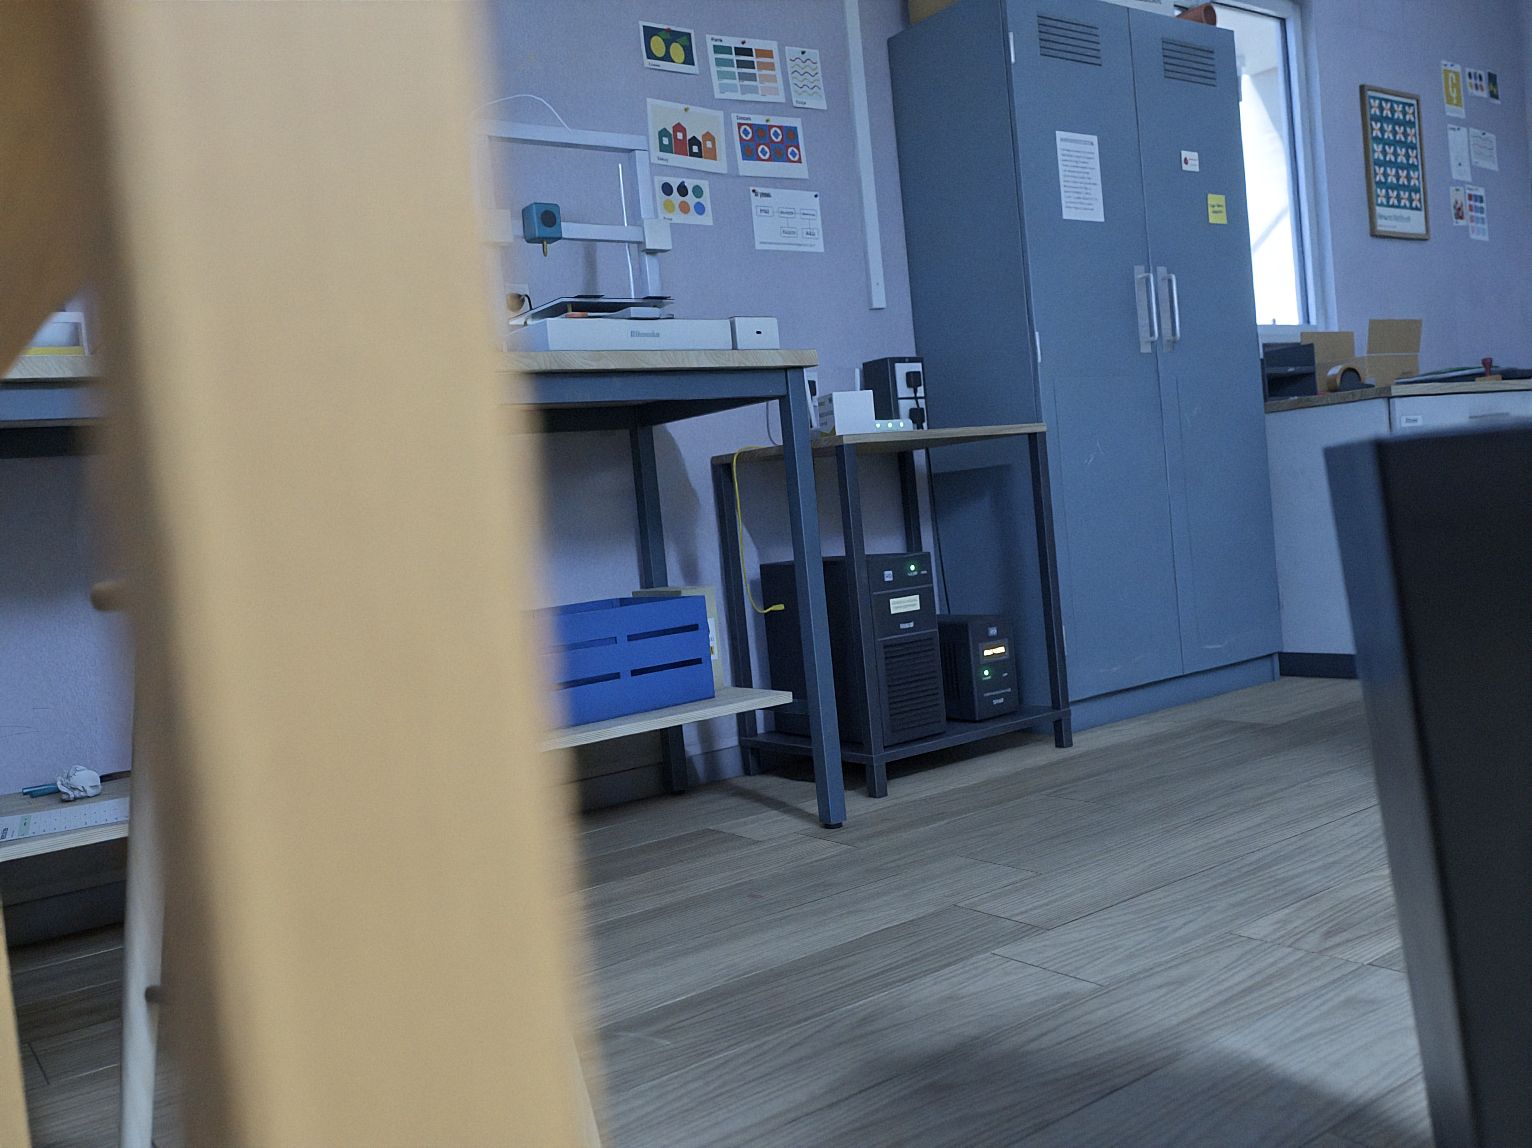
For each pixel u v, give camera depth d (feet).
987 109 10.443
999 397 10.666
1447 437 2.064
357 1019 0.505
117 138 0.471
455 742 0.530
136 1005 3.661
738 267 10.348
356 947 0.506
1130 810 7.956
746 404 8.480
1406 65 16.236
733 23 10.365
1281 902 6.015
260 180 0.490
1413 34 16.346
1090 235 10.697
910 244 11.308
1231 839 7.118
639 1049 5.044
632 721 7.737
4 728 7.377
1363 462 2.284
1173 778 8.685
